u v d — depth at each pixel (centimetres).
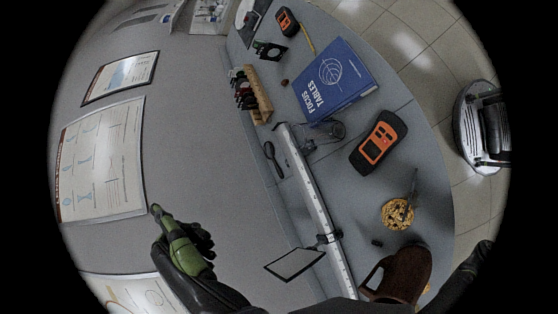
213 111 71.4
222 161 63.4
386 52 70.1
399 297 9.5
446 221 13.8
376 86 23.4
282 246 58.8
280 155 61.0
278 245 58.3
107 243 20.3
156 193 43.6
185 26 93.3
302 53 39.2
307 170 46.0
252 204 61.7
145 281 23.5
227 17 90.5
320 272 52.4
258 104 63.0
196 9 121.6
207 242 14.0
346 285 34.5
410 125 20.9
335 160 39.1
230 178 62.0
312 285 52.0
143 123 49.6
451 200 13.5
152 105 54.8
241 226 55.3
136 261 26.2
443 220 14.6
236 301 6.2
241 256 49.4
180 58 74.6
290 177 58.2
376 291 14.7
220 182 59.2
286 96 50.4
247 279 45.3
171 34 80.0
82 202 16.9
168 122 56.9
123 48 49.0
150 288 22.9
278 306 42.8
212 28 107.5
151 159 47.1
